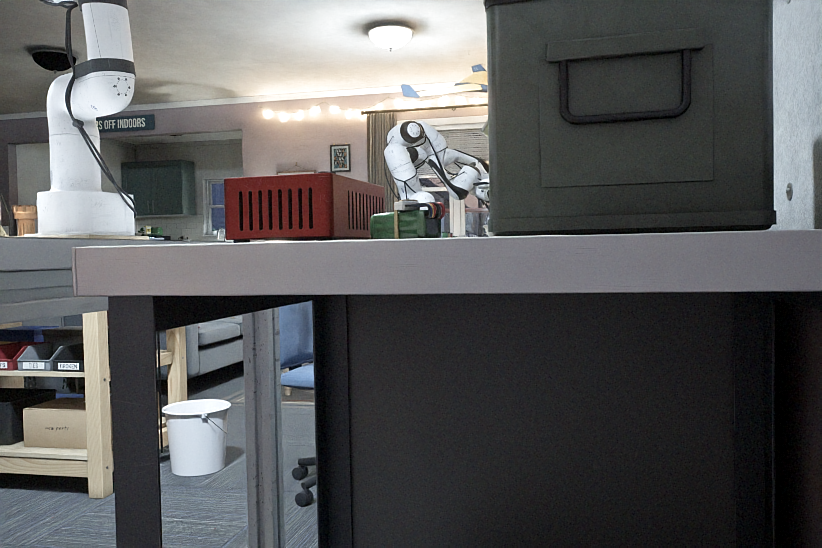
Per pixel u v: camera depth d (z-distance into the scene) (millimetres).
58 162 1207
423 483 824
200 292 432
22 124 7523
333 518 841
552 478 791
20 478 2900
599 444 779
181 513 2468
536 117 441
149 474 447
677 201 420
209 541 2221
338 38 5110
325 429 839
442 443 817
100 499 2628
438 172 3384
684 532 763
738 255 366
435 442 819
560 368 786
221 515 2442
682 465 761
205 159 9585
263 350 1222
